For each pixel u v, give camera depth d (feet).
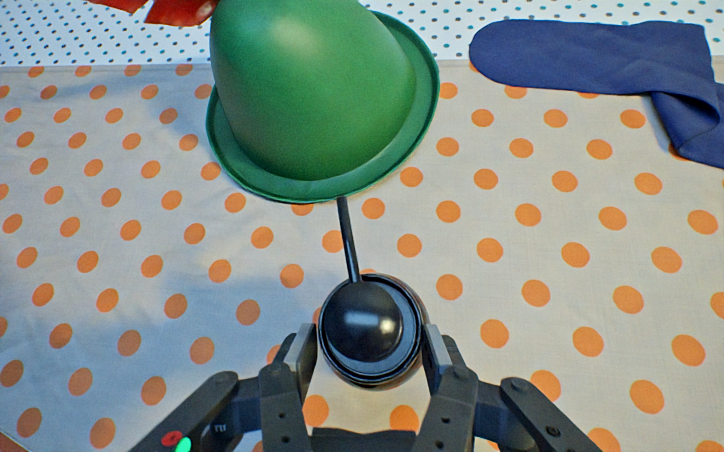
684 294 0.791
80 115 1.197
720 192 0.865
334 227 0.944
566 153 0.948
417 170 0.979
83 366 0.882
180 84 1.198
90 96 1.225
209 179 1.044
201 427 0.326
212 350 0.861
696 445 0.690
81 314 0.933
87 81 1.254
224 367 0.843
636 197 0.883
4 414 0.860
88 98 1.222
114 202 1.052
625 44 1.050
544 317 0.805
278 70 0.697
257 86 0.719
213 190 1.029
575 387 0.749
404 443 0.294
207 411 0.336
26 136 1.189
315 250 0.926
